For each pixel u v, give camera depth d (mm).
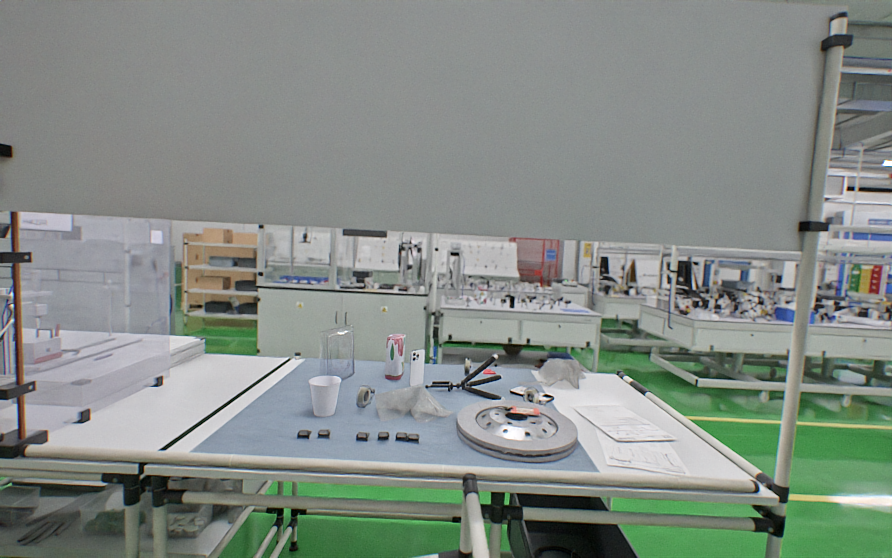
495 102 974
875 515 2598
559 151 983
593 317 4538
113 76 969
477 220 996
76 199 992
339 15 957
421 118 977
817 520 2516
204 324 7145
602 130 979
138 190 991
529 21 958
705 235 999
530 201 993
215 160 985
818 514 2578
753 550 2225
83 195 992
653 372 5587
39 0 955
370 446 1168
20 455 1016
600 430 1349
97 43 963
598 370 5547
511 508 1035
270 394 1519
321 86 971
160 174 988
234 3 955
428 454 1140
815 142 981
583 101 973
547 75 968
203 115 976
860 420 4211
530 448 1127
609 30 960
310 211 995
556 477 1021
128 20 958
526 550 1595
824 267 11609
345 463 1024
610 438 1294
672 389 4900
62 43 963
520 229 998
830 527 2455
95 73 968
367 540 2151
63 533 1538
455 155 984
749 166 986
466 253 9512
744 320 4548
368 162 985
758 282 11871
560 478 1021
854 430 3943
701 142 981
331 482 1017
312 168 986
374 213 995
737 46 963
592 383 1847
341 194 991
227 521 1648
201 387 1556
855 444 3631
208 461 1017
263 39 962
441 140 981
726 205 993
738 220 996
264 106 974
